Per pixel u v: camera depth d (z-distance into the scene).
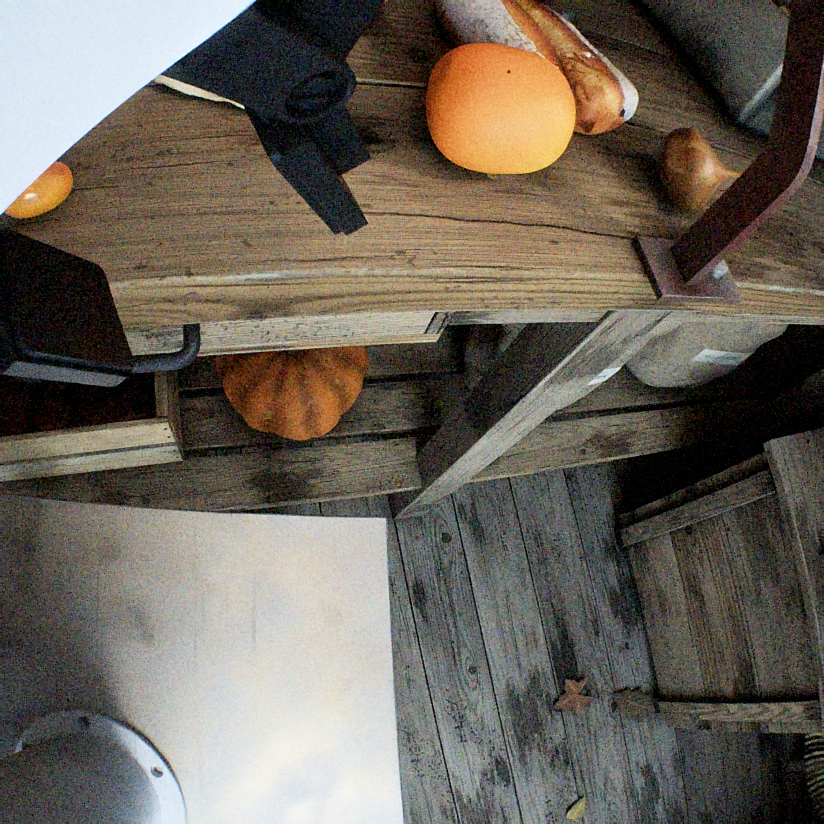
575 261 0.278
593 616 1.130
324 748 0.314
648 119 0.368
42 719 0.254
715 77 0.410
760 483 0.805
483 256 0.261
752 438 1.196
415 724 0.946
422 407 0.955
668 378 1.064
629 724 1.050
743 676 0.832
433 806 0.885
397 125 0.283
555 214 0.288
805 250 0.372
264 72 0.060
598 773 0.987
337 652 0.343
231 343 0.353
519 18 0.291
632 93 0.296
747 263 0.332
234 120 0.254
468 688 1.002
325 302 0.255
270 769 0.298
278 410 0.755
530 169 0.261
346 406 0.825
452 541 1.113
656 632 1.074
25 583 0.294
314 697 0.327
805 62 0.182
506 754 0.964
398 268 0.244
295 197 0.244
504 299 0.287
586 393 0.982
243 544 0.353
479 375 0.925
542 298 0.293
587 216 0.296
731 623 0.872
